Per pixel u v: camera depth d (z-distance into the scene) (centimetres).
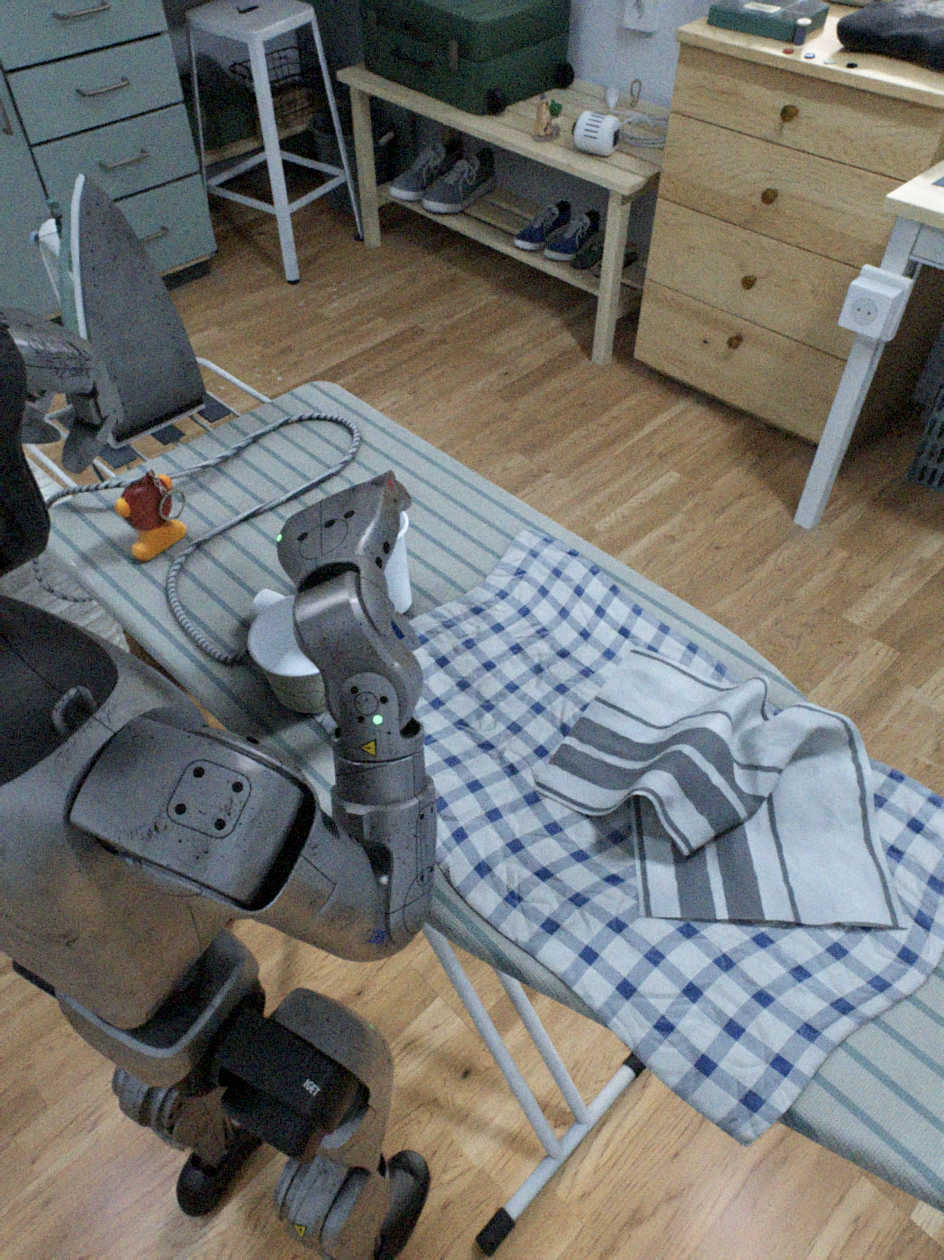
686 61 210.9
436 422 255.5
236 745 45.8
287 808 46.8
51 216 262.8
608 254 250.1
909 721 185.8
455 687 79.9
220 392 266.2
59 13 240.9
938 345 246.2
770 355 232.2
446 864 68.6
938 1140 56.9
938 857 68.7
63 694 45.0
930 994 62.4
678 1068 59.4
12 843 44.9
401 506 74.1
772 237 216.6
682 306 243.3
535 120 262.1
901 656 197.0
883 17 190.4
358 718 57.7
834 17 207.5
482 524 94.1
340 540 62.1
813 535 222.3
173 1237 130.7
